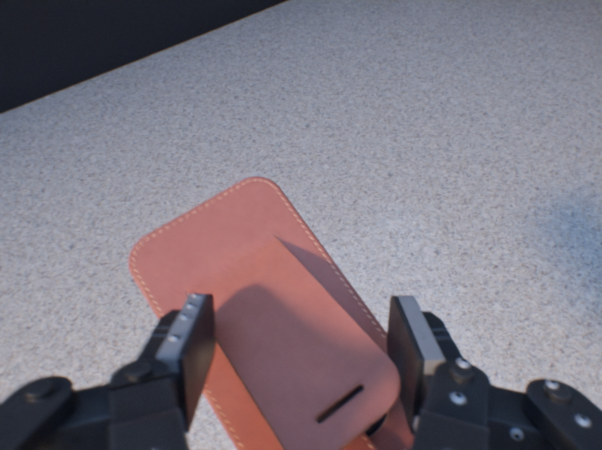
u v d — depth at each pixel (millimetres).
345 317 142
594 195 511
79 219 523
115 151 588
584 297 437
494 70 655
